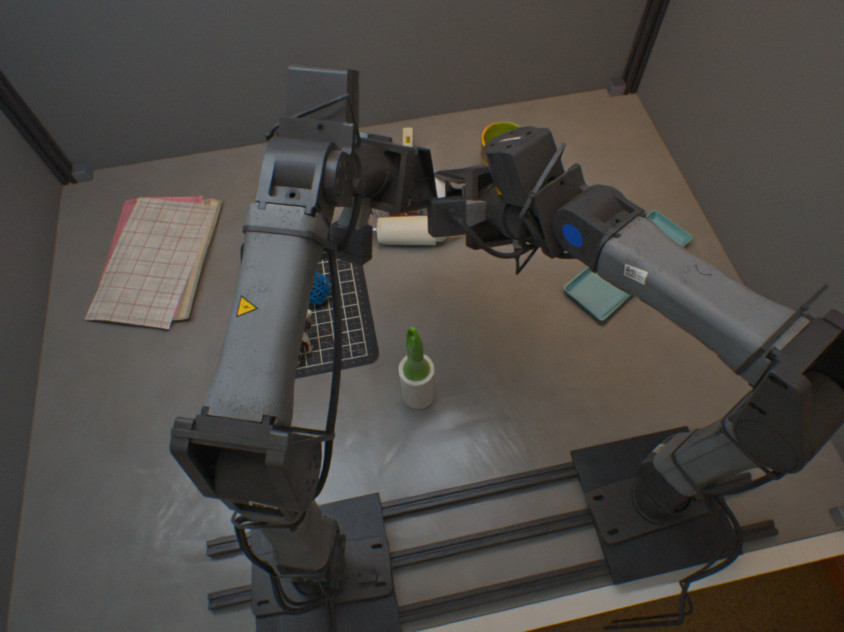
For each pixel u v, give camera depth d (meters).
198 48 1.029
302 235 0.462
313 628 0.773
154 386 0.973
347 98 0.528
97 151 1.171
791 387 0.441
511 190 0.617
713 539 0.819
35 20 0.933
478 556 0.837
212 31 1.008
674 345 0.996
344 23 1.045
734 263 1.066
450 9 1.065
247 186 1.183
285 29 1.032
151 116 1.128
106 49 0.997
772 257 0.964
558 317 1.026
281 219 0.465
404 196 0.641
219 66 1.067
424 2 1.043
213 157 1.223
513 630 0.794
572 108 1.279
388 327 1.021
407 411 0.945
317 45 1.071
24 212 1.034
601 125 1.252
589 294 1.041
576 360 0.985
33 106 1.059
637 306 1.034
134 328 1.027
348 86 0.528
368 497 0.854
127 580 0.829
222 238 1.120
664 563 0.805
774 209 0.939
